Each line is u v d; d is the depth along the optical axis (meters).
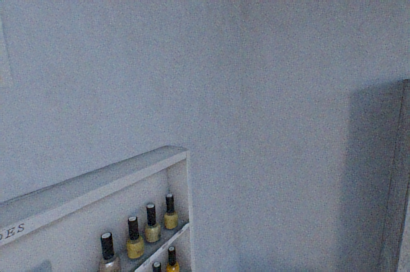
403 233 0.523
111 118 0.395
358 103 0.688
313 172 0.795
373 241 0.734
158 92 0.491
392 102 0.645
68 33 0.323
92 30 0.353
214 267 0.805
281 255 0.920
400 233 0.542
